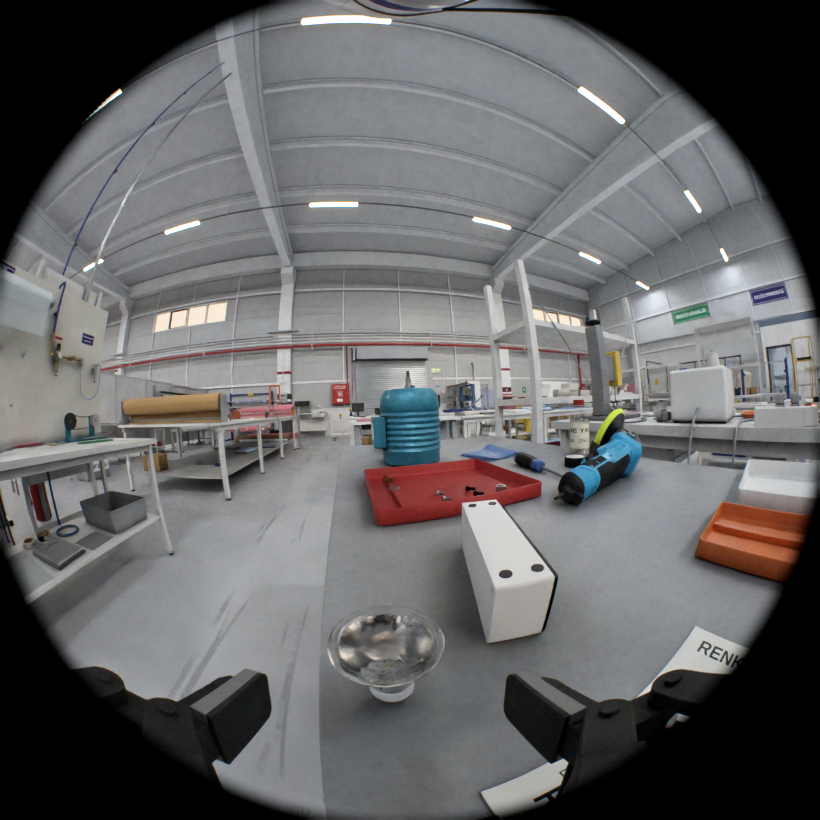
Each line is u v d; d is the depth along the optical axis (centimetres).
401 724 5.8
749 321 97.2
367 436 597.9
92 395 94.6
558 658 8.3
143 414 215.2
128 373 755.5
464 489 43.8
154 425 208.9
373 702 7.2
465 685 8.1
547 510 30.7
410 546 25.8
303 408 931.5
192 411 230.9
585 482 29.3
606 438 43.0
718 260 370.8
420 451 64.0
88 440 82.8
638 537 17.7
